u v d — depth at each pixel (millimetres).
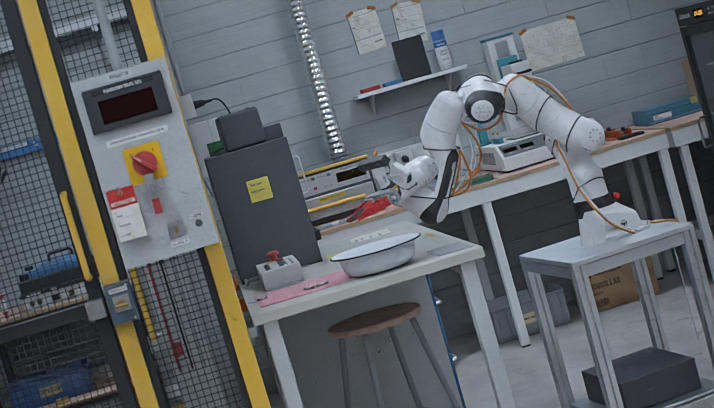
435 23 6909
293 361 4853
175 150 3682
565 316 6540
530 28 6967
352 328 4437
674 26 7057
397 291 4886
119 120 3649
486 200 6218
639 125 6875
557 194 7022
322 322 4859
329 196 6417
